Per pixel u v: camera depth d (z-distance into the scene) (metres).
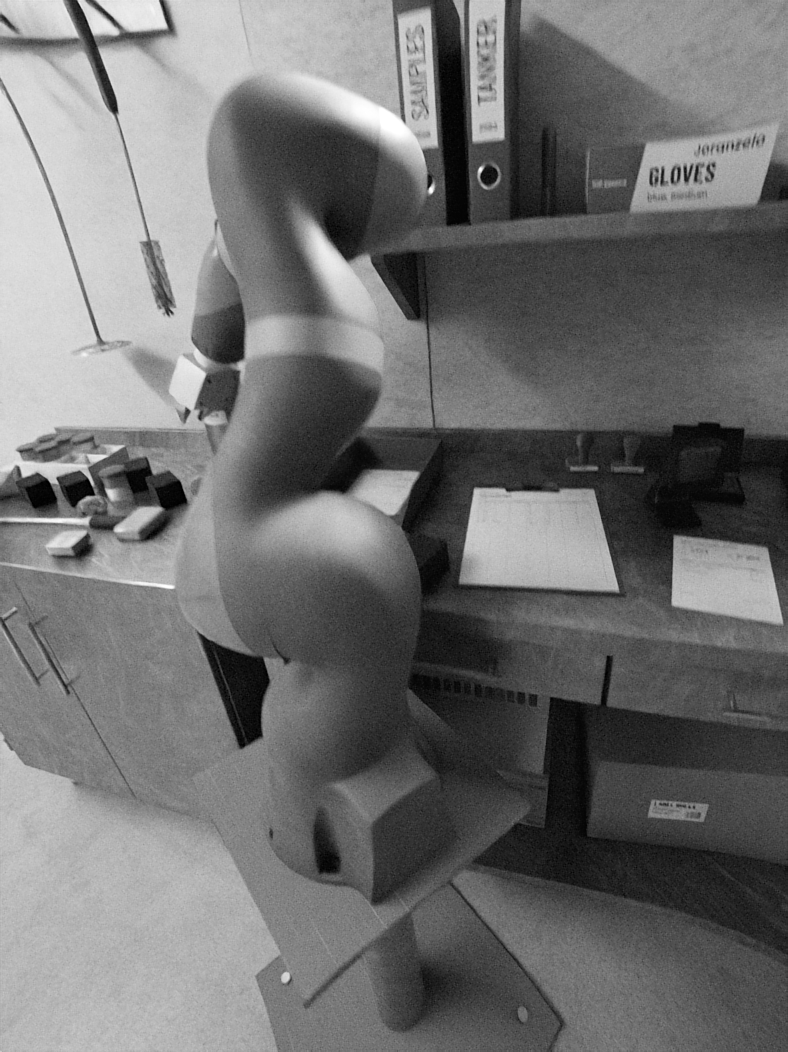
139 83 1.053
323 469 0.571
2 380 1.565
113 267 1.274
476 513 0.921
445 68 0.758
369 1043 1.013
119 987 1.141
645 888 0.974
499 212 0.784
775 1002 1.057
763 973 1.081
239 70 0.990
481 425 1.204
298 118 0.467
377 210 0.533
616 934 1.129
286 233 0.472
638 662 0.697
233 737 1.046
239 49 0.974
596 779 0.979
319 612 0.460
